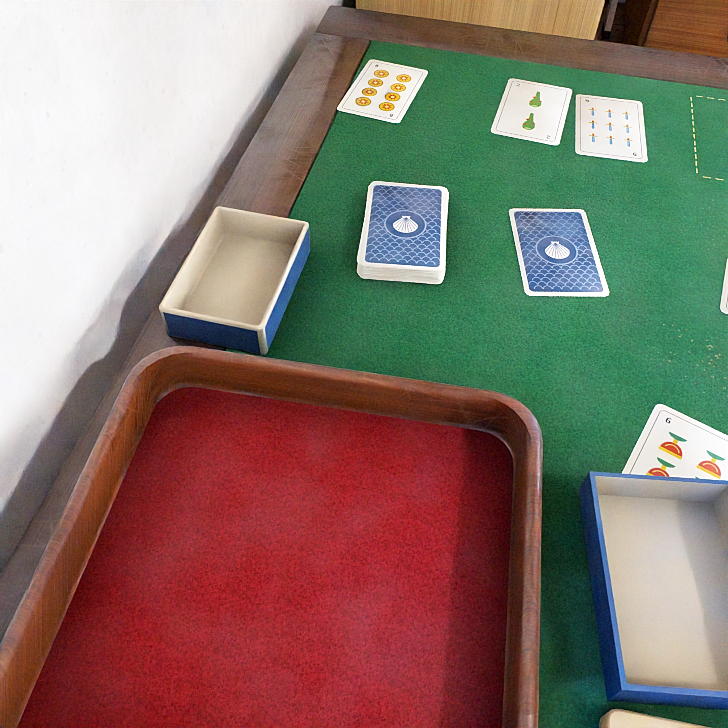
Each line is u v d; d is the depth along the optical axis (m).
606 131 0.620
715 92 0.662
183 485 0.392
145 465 0.399
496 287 0.501
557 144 0.607
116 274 0.476
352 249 0.523
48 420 0.430
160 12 0.463
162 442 0.409
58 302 0.415
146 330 0.471
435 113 0.634
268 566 0.364
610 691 0.329
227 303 0.482
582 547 0.381
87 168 0.417
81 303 0.440
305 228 0.495
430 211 0.530
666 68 0.686
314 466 0.400
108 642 0.340
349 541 0.373
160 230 0.527
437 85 0.662
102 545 0.370
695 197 0.566
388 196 0.540
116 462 0.385
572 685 0.338
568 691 0.337
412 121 0.625
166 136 0.506
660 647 0.347
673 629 0.353
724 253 0.526
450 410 0.409
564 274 0.509
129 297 0.500
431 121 0.626
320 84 0.660
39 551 0.375
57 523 0.348
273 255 0.512
